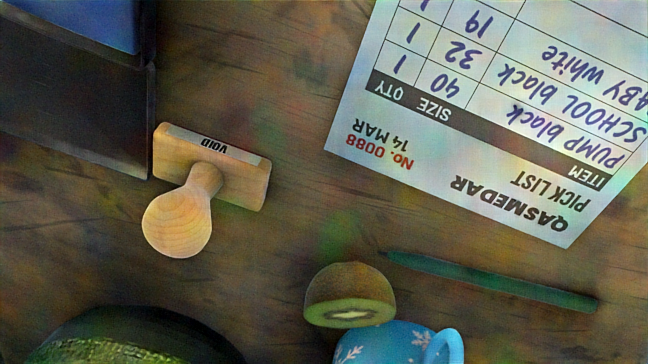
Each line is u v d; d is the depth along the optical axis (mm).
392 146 279
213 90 278
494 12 226
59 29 257
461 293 357
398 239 331
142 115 292
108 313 375
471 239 323
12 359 509
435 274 335
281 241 347
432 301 367
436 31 235
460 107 258
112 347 348
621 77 238
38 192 349
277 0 242
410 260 331
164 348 360
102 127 301
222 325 422
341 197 314
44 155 326
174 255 266
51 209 358
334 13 242
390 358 361
